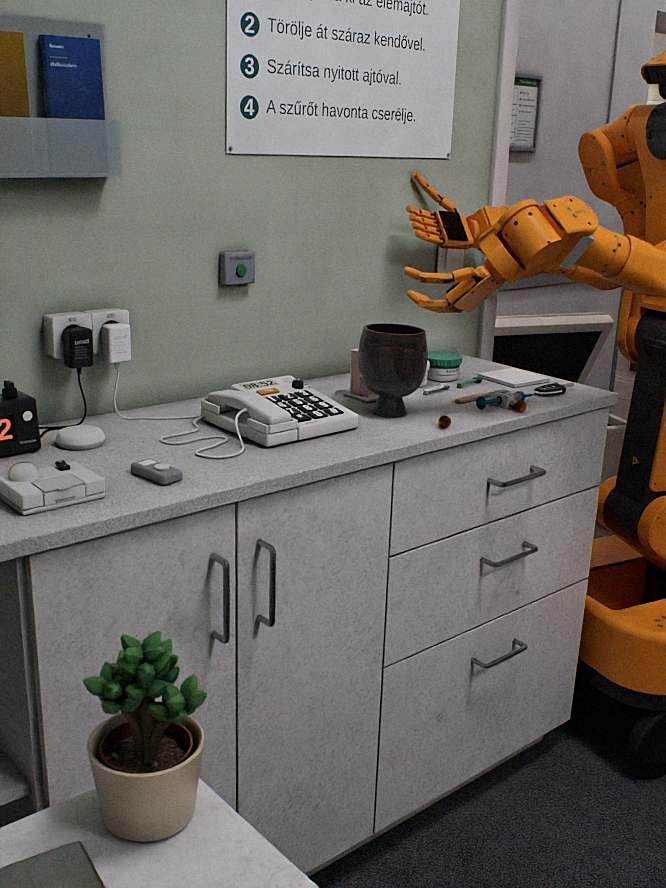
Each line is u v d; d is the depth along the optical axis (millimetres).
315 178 1890
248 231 1818
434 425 1708
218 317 1823
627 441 2193
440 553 1741
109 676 865
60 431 1526
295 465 1473
